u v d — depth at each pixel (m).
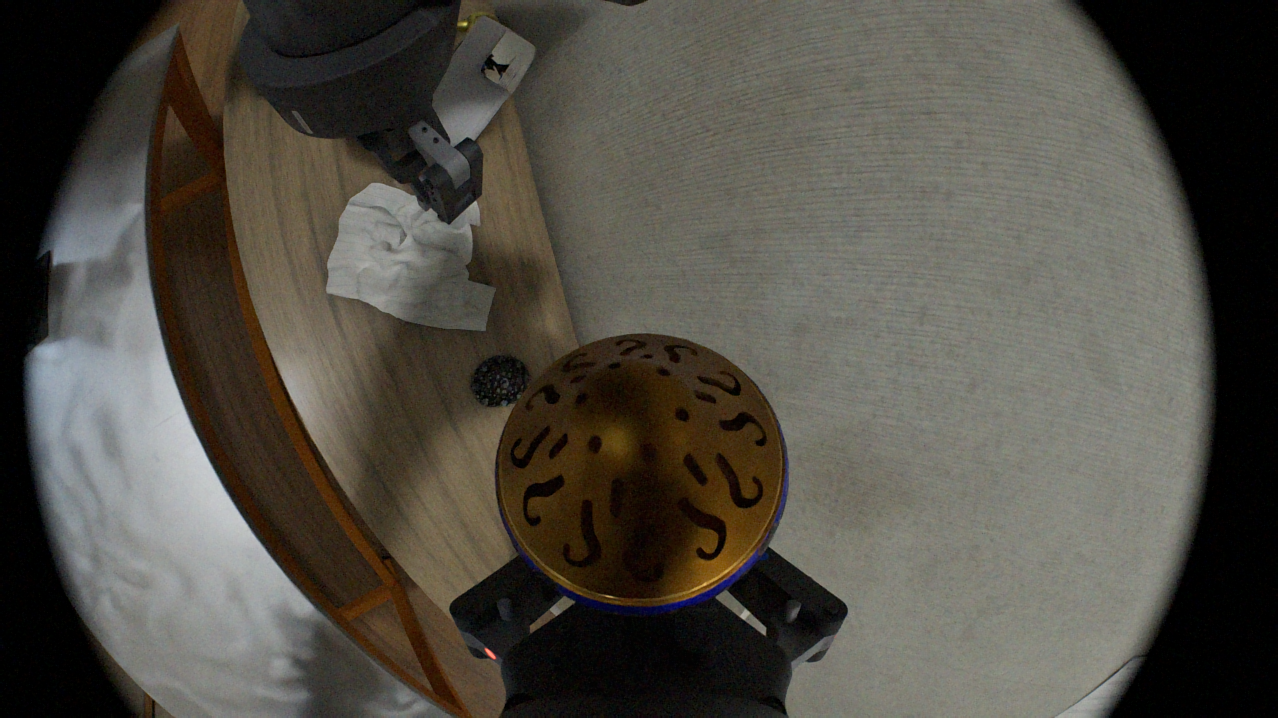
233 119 0.104
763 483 0.077
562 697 0.053
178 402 0.134
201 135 0.169
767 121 0.152
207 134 0.179
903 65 0.086
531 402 0.091
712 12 0.130
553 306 0.333
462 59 0.143
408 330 0.246
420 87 0.084
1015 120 0.059
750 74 0.142
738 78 0.147
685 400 0.065
